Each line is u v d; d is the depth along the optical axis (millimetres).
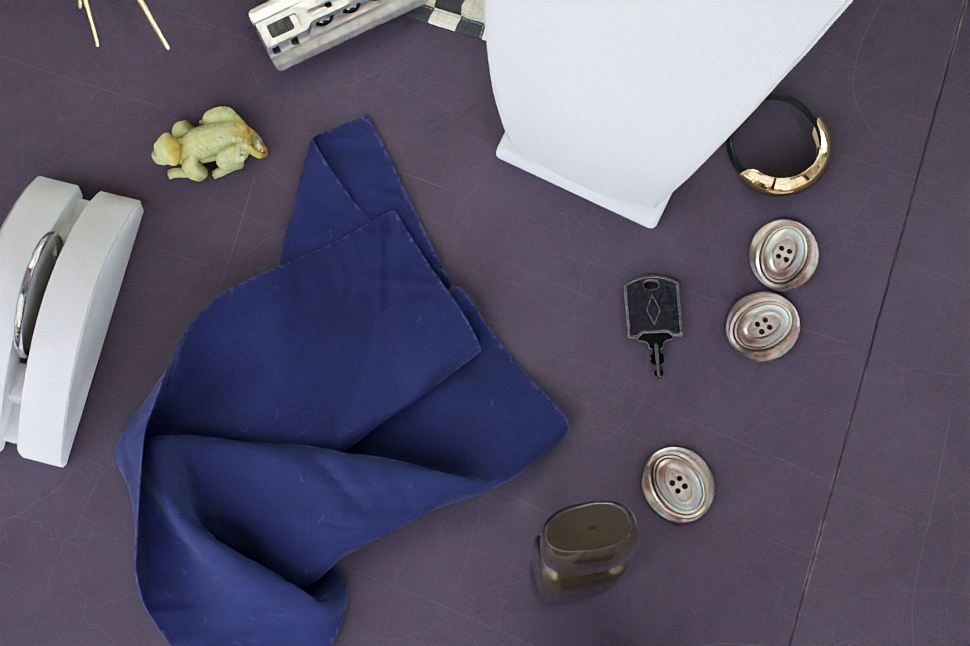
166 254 1107
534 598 1060
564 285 1107
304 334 1085
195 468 1061
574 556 951
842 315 1107
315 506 1045
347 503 1042
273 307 1087
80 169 1119
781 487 1079
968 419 1092
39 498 1068
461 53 1143
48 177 1117
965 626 1062
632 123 1004
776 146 1133
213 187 1118
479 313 1093
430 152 1127
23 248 1053
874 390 1095
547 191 1122
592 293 1107
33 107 1128
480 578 1062
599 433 1085
